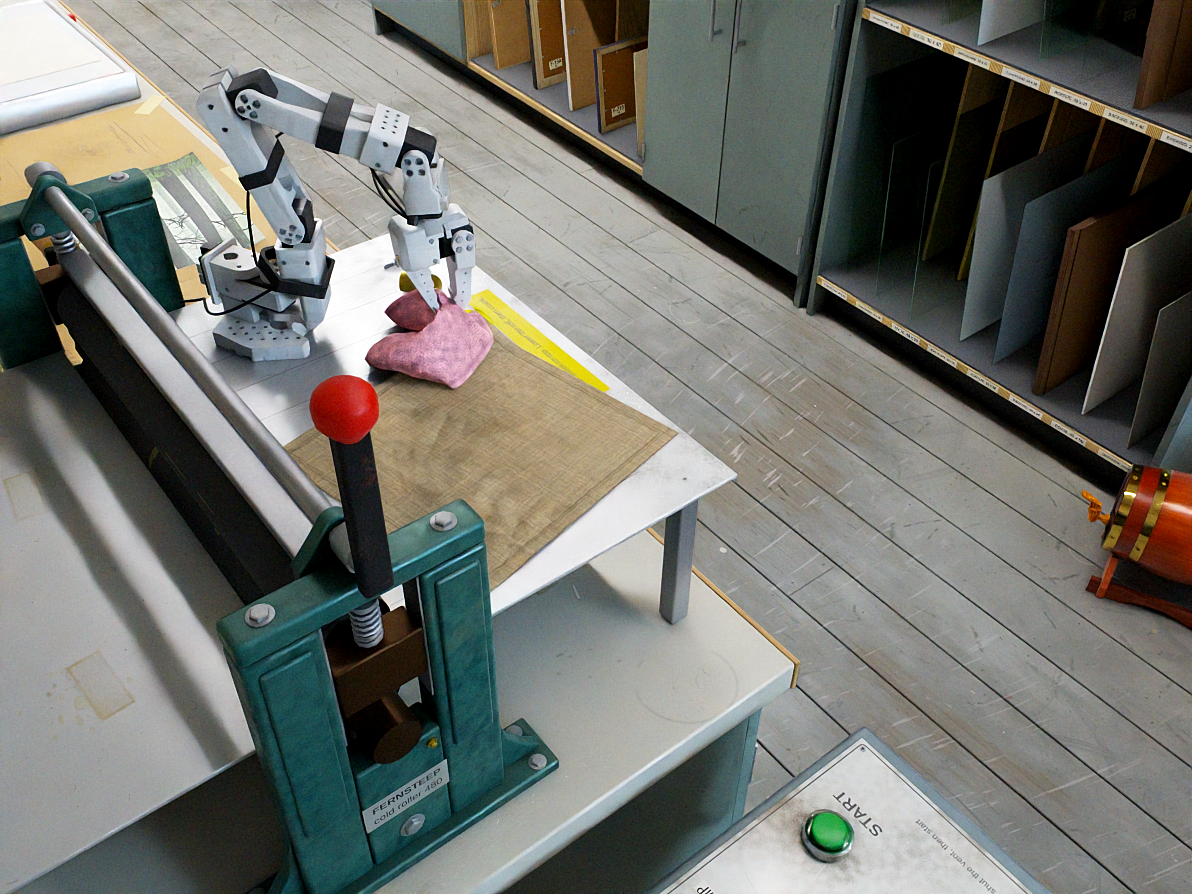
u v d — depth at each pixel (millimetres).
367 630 716
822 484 2495
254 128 963
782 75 2670
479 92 3918
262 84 914
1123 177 2567
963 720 2048
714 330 2914
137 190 1033
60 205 951
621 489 938
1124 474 2462
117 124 1772
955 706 2069
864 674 2119
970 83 2616
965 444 2599
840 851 873
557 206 3363
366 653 727
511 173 3505
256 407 1010
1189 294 2255
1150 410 2382
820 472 2524
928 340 2676
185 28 4275
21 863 694
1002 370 2591
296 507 792
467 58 3811
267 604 666
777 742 2008
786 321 2946
